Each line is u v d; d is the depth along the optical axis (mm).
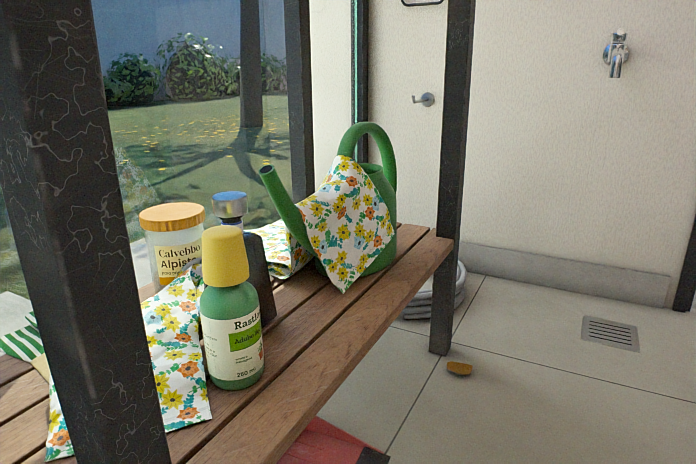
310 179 1035
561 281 1258
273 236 891
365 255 715
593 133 1125
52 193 200
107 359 238
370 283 719
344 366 520
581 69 1096
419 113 1321
